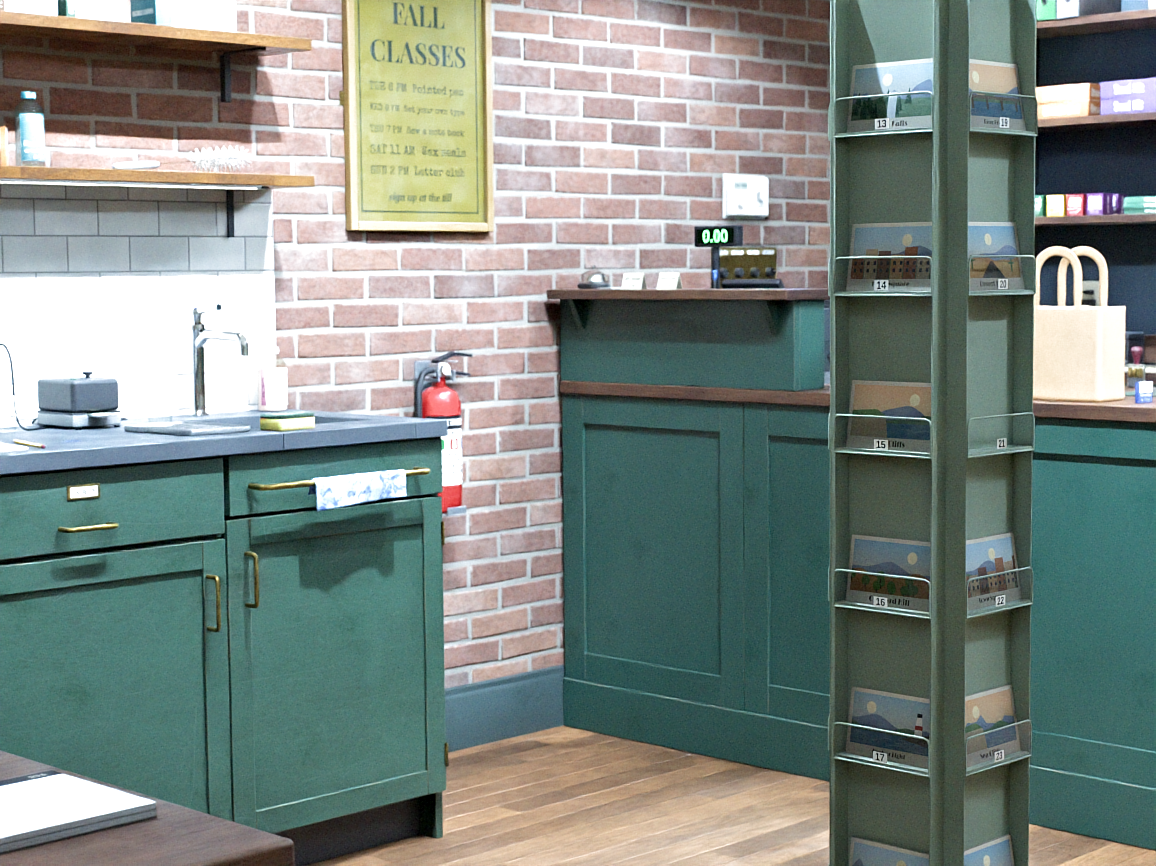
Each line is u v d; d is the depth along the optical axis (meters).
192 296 4.519
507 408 5.269
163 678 3.841
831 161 2.703
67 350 4.302
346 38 4.807
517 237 5.262
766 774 4.904
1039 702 4.422
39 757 3.661
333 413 4.510
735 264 5.869
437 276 5.072
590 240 5.451
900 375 2.648
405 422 4.222
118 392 4.170
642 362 5.159
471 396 5.176
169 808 1.582
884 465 2.675
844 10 2.658
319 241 4.805
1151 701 4.233
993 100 2.618
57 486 3.651
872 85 2.639
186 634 3.872
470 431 5.183
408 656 4.273
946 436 2.606
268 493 3.985
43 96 4.270
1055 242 6.595
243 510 3.944
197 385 4.450
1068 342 4.356
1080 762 4.353
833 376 2.725
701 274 5.781
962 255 2.570
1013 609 2.732
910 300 2.629
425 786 4.318
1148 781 4.242
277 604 4.022
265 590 3.999
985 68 2.613
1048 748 4.406
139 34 4.203
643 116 5.574
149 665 3.817
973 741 2.661
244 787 3.981
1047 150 6.593
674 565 5.145
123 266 4.389
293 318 4.763
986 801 2.716
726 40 5.804
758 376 4.897
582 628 5.380
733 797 4.694
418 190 5.000
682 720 5.141
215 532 3.900
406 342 5.012
